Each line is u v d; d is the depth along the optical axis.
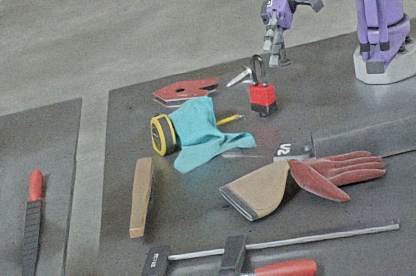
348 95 2.482
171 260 2.005
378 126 2.157
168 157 2.397
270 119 2.458
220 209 2.137
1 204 2.368
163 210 2.184
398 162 2.150
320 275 1.855
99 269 2.032
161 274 1.940
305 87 2.574
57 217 2.257
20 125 2.749
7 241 2.210
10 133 2.716
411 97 2.401
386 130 2.158
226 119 2.482
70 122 2.695
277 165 2.132
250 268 1.923
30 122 2.752
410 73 2.495
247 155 2.321
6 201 2.376
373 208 2.014
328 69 2.641
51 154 2.548
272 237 1.967
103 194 2.305
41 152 2.570
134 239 2.105
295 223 2.027
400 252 1.865
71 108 2.776
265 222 2.054
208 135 2.390
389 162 2.158
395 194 2.042
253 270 1.915
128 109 2.689
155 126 2.385
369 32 2.480
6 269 2.108
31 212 2.270
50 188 2.386
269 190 2.101
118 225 2.169
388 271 1.822
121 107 2.710
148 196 2.164
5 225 2.275
